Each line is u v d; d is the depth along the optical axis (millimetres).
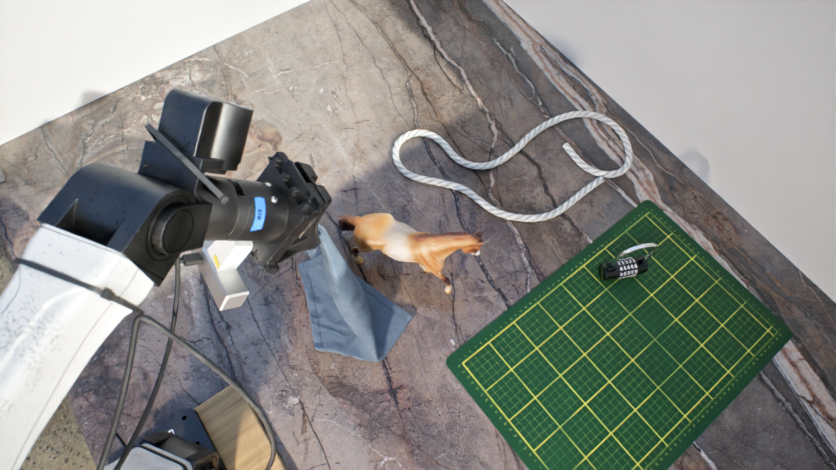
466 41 1032
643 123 944
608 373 745
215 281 508
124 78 950
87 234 342
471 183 885
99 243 344
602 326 776
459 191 877
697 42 766
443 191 877
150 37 921
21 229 827
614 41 897
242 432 689
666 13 783
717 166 856
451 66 1002
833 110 655
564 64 1011
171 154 388
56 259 316
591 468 689
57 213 331
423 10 1068
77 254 318
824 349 770
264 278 800
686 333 774
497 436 707
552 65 1009
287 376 735
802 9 623
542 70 1003
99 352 743
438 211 859
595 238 844
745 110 760
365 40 1027
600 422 715
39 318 300
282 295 789
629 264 790
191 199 373
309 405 719
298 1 1058
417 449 697
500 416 716
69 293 307
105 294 313
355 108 951
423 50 1018
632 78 908
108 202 336
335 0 1076
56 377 311
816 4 607
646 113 925
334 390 729
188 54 995
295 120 935
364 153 907
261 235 477
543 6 996
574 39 975
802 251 805
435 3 1078
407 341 762
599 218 861
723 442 709
